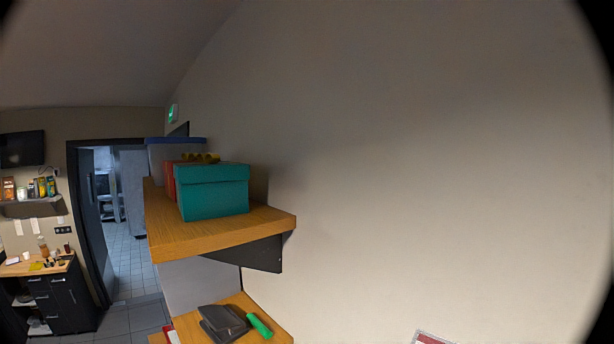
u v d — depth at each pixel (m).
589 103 0.059
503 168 0.149
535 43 0.094
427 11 0.180
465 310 0.172
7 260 0.677
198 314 0.498
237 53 0.562
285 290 0.456
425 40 0.193
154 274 2.618
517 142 0.134
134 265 2.723
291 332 0.456
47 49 0.401
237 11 0.566
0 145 0.683
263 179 0.485
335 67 0.304
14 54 0.269
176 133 1.308
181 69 1.077
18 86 0.503
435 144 0.207
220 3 0.531
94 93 1.145
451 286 0.191
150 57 0.839
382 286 0.267
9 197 0.779
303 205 0.387
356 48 0.270
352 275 0.309
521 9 0.091
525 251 0.126
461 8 0.147
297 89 0.375
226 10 0.577
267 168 0.469
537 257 0.114
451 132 0.191
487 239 0.162
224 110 0.644
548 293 0.094
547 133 0.106
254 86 0.492
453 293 0.188
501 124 0.146
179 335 0.402
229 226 0.328
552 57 0.083
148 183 0.704
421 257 0.224
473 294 0.168
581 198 0.077
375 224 0.276
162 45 0.748
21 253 0.888
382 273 0.268
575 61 0.061
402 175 0.242
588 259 0.061
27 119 0.928
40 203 1.121
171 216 0.354
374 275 0.278
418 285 0.225
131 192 3.502
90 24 0.415
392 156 0.251
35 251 1.035
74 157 1.431
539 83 0.103
